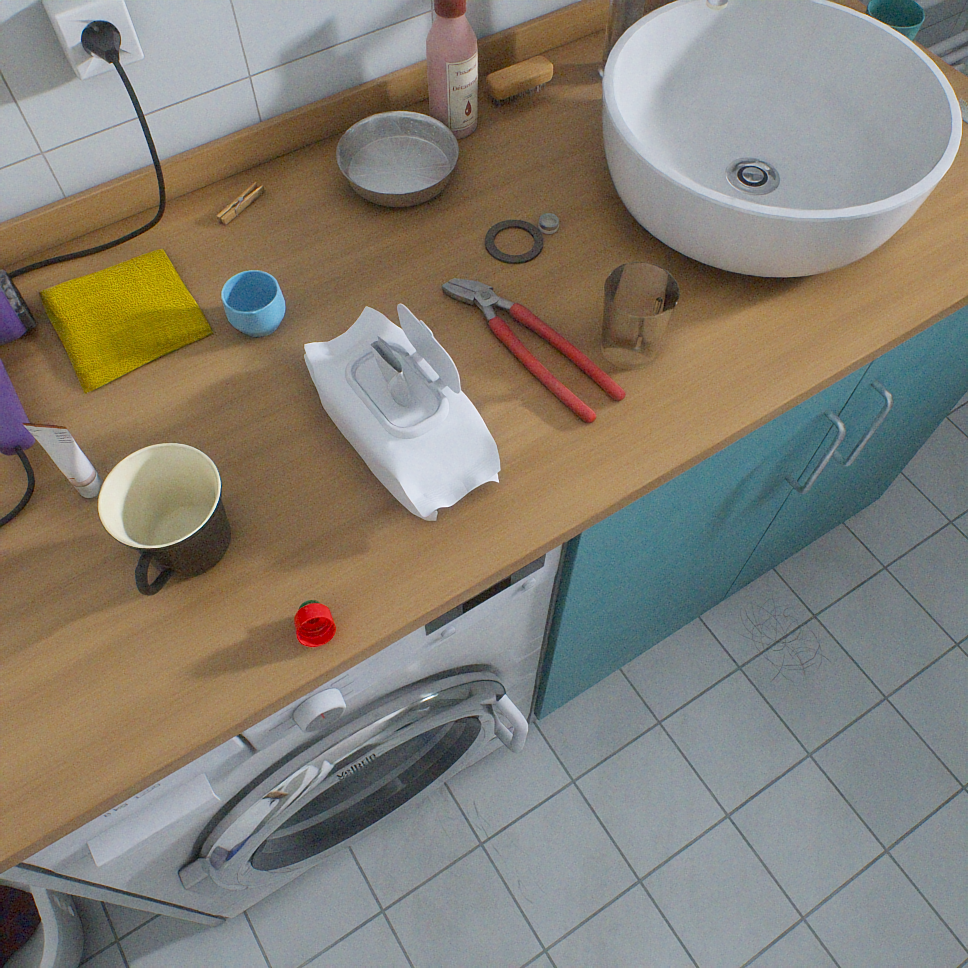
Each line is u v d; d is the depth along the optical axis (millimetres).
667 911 1491
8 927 1437
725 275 1023
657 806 1577
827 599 1780
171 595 816
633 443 905
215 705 765
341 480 879
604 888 1508
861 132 1096
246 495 870
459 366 952
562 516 862
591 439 907
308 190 1086
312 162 1112
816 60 1105
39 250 1026
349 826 1282
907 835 1555
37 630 797
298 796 965
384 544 844
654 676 1697
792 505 1387
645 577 1210
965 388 1452
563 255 1036
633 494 884
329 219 1062
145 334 961
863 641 1736
